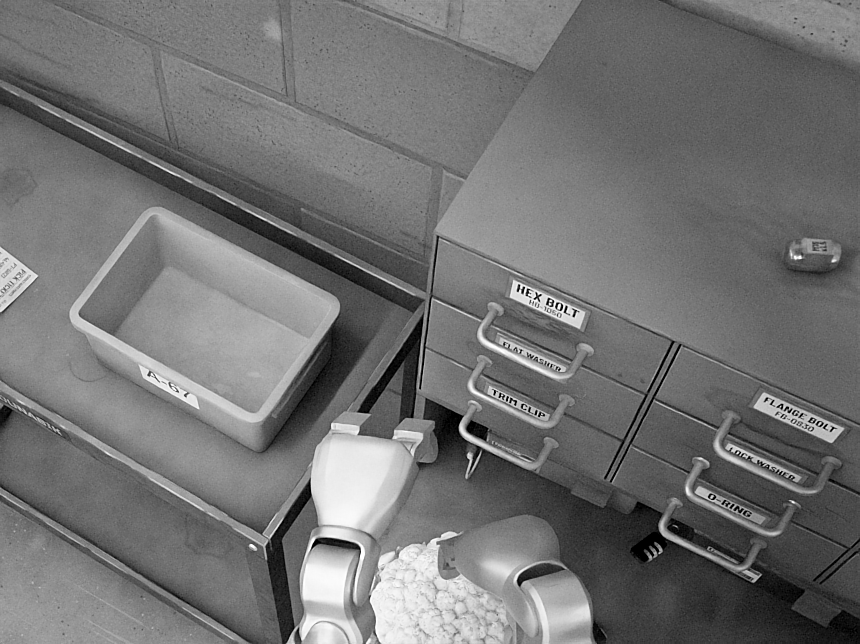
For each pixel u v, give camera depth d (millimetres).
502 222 1013
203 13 1455
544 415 1176
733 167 1001
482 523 1441
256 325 1656
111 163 1772
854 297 953
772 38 1049
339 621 1024
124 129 1794
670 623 1377
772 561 1179
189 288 1687
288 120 1547
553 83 1048
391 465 1018
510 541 1067
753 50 1032
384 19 1294
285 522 1542
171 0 1468
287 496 1578
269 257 1690
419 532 1448
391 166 1510
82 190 1764
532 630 1000
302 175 1636
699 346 957
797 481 1033
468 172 1434
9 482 2345
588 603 984
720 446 996
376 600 1330
